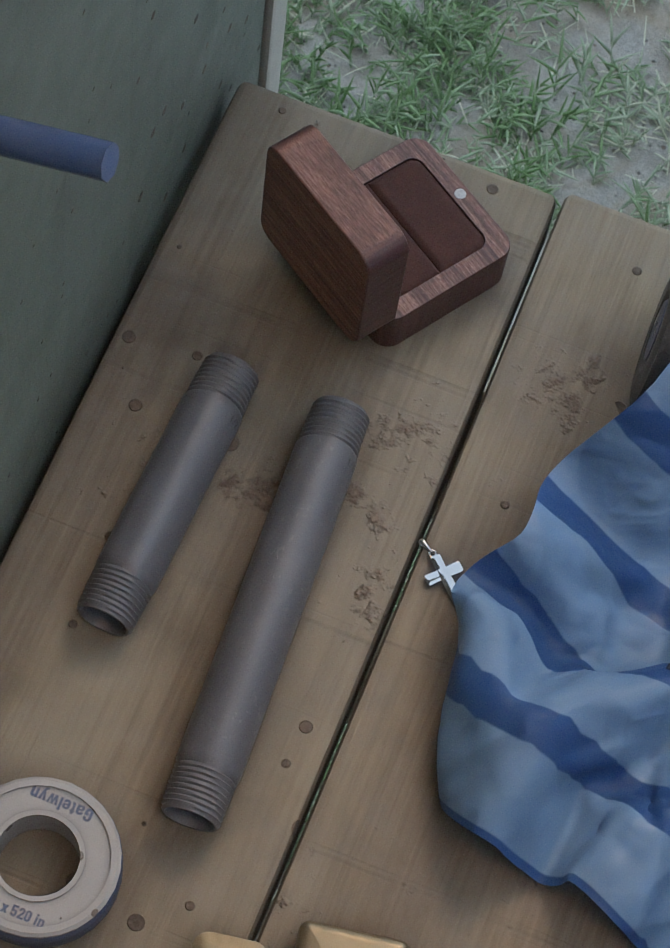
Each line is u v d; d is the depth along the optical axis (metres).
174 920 0.746
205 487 0.796
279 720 0.777
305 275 0.818
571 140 1.918
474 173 0.868
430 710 0.781
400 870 0.758
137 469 0.810
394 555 0.803
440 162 0.845
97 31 0.669
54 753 0.767
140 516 0.781
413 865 0.759
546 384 0.834
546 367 0.837
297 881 0.754
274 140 0.869
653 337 0.810
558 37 1.952
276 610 0.771
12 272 0.681
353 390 0.828
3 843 0.748
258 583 0.775
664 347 0.788
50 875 0.750
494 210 0.862
